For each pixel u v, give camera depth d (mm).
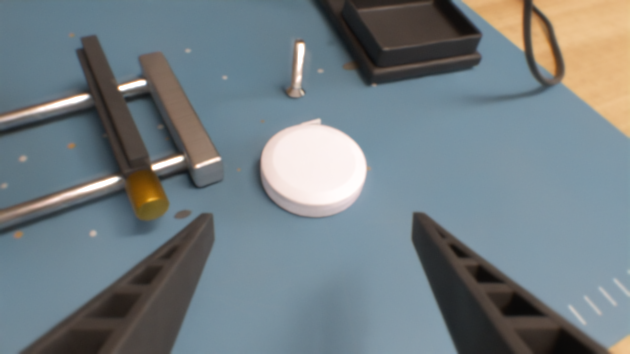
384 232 214
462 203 230
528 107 282
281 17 320
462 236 217
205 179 215
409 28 298
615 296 204
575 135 269
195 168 207
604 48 336
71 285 185
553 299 200
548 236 222
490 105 280
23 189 212
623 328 195
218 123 249
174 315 109
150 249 198
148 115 248
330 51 300
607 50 334
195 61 281
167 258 122
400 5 314
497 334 83
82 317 88
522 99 286
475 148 255
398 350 180
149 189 183
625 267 214
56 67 266
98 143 233
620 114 289
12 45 275
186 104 231
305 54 295
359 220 217
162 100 232
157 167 212
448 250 119
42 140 231
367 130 256
